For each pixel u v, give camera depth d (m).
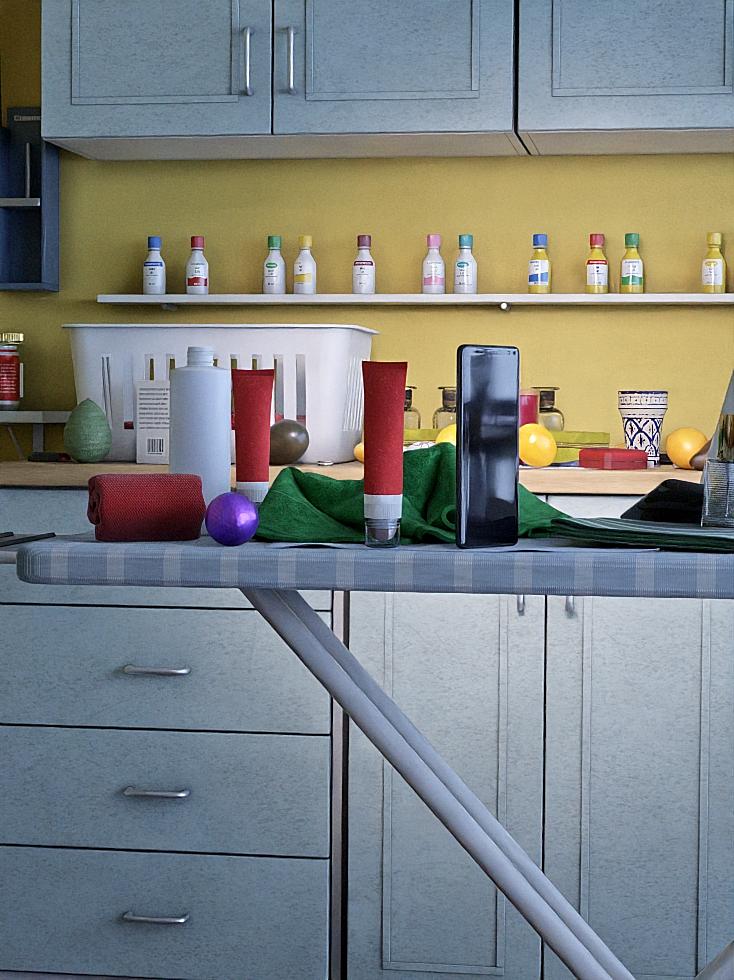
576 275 3.620
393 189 3.666
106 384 3.480
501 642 3.060
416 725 3.088
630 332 3.608
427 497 1.741
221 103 3.385
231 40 3.379
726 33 3.247
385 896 3.103
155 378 3.247
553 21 3.290
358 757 3.104
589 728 3.044
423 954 3.099
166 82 3.399
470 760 3.077
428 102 3.330
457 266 3.590
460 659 3.074
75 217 3.763
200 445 1.724
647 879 3.041
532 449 3.068
